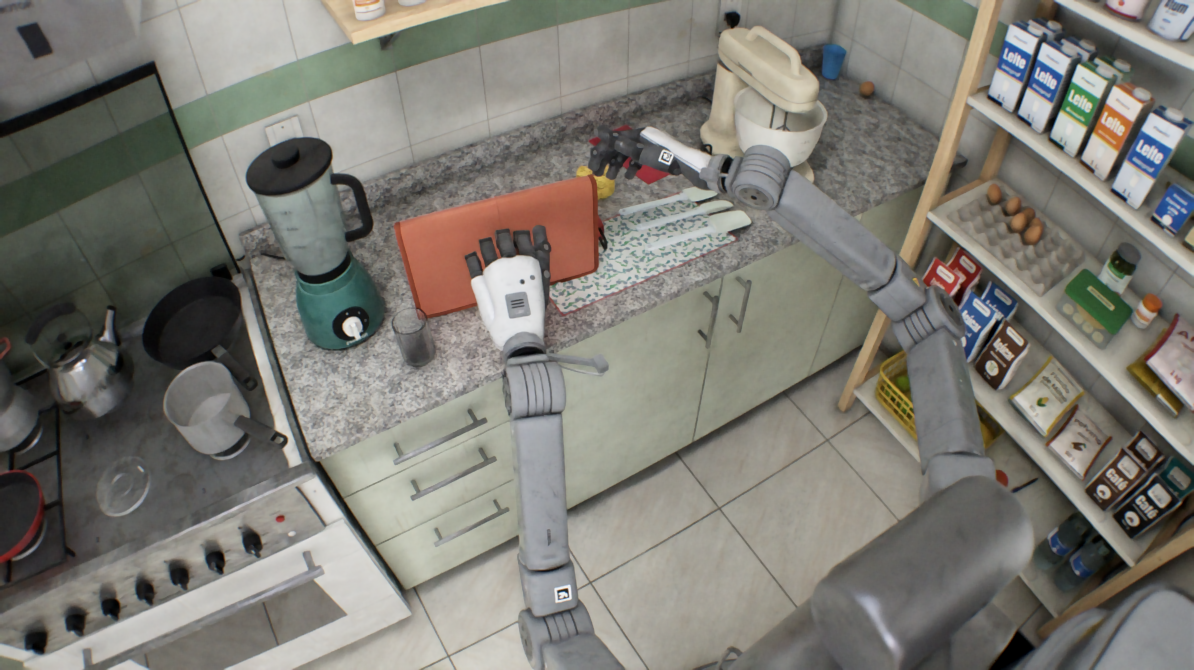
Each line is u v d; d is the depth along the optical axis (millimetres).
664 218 1531
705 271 1438
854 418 2241
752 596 1849
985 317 1634
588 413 1611
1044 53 1145
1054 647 514
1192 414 1166
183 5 1036
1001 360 1612
